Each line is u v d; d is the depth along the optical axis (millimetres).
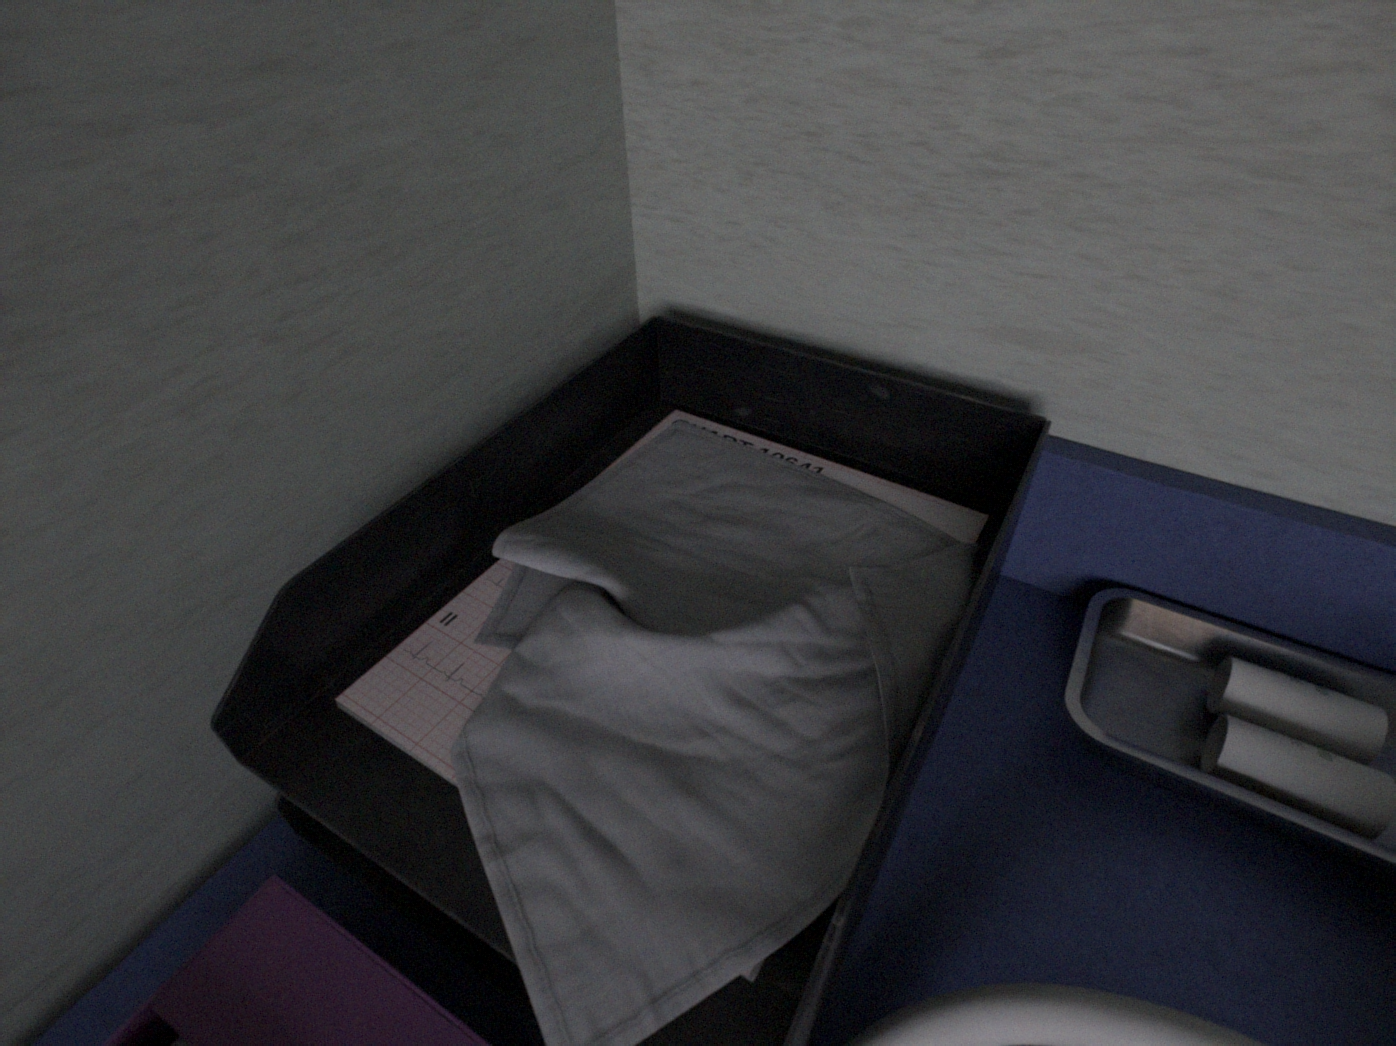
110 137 246
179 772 341
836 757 312
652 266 517
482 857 284
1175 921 329
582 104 428
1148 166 342
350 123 313
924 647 331
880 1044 276
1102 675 428
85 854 316
